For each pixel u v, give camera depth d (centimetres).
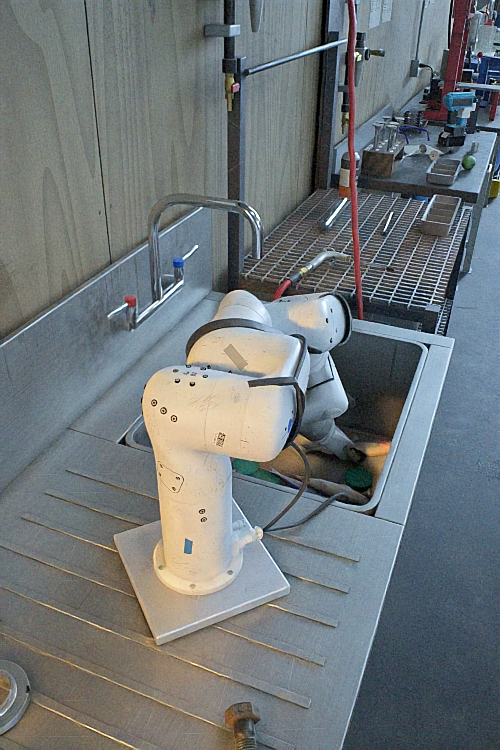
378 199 235.2
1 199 95.1
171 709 73.7
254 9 151.2
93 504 101.3
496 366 308.8
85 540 95.1
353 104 155.5
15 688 73.6
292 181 225.1
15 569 90.4
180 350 142.0
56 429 114.6
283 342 79.2
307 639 81.9
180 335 147.7
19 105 94.0
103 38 108.8
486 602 193.6
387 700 167.1
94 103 111.1
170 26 127.9
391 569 91.6
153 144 132.3
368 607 86.1
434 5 438.3
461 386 293.6
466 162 268.8
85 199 114.7
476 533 217.6
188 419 70.6
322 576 90.4
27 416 105.8
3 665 76.2
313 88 224.2
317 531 97.6
